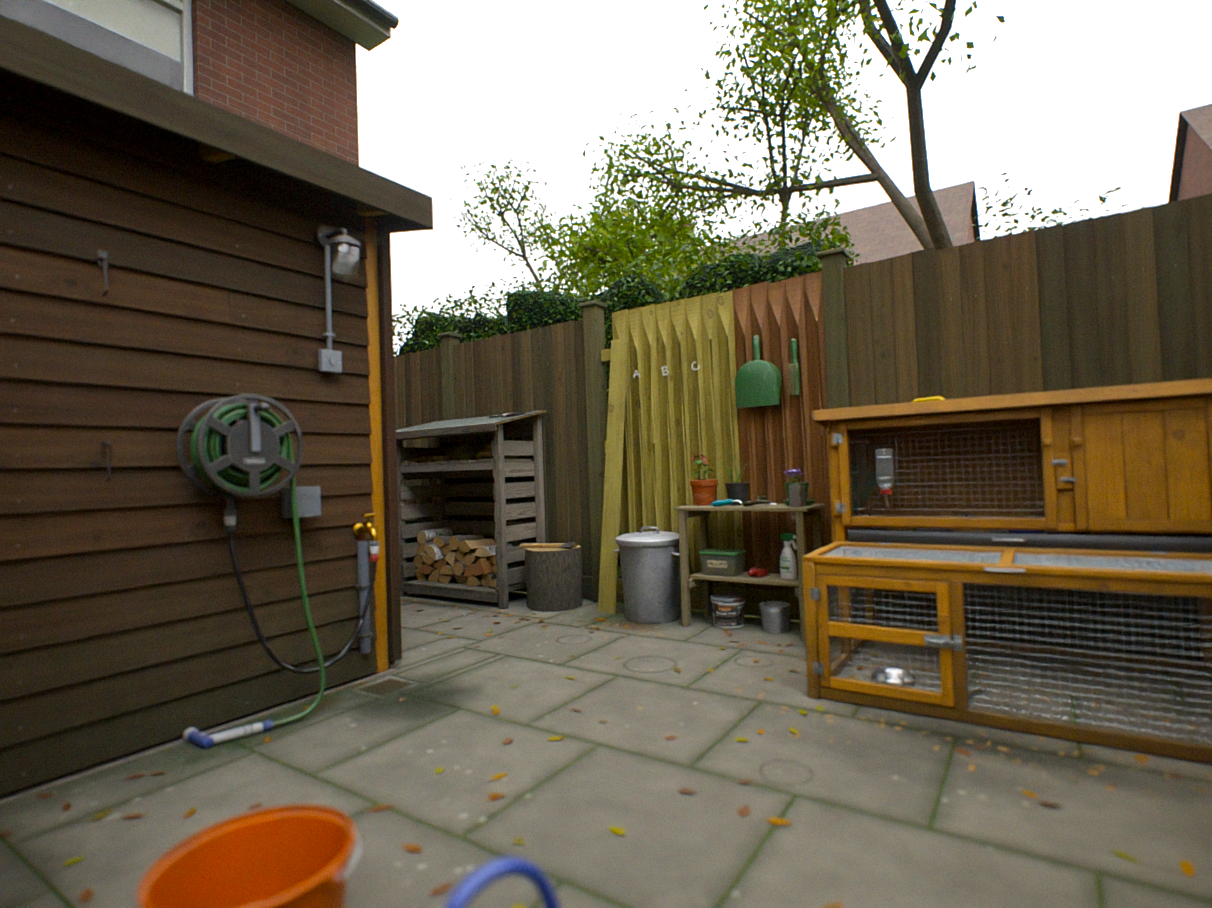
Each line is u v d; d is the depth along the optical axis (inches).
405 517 175.02
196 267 85.55
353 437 104.42
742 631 125.24
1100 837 54.22
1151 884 48.19
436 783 67.89
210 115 80.74
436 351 192.39
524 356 172.66
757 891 48.92
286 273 96.17
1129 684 89.51
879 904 47.02
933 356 117.05
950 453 111.57
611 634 126.44
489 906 48.29
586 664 107.52
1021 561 105.89
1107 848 52.69
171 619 81.13
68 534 73.09
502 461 154.49
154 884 37.36
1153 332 99.78
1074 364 105.63
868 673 98.00
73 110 75.23
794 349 130.46
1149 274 100.06
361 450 105.27
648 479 151.25
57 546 72.11
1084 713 80.11
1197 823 55.75
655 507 149.93
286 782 69.31
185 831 60.25
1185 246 97.64
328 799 65.31
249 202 91.94
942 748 71.88
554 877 51.65
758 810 60.38
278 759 75.06
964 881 49.23
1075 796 60.83
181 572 82.39
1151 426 81.31
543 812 61.37
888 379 121.35
